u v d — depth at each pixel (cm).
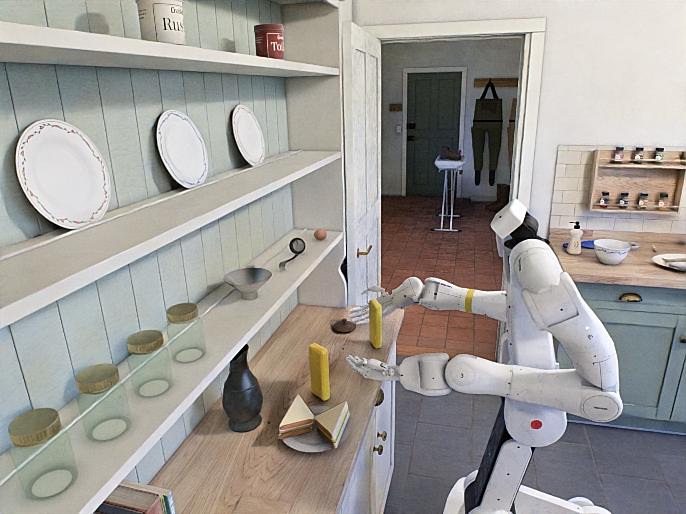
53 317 82.9
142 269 105.8
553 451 241.8
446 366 113.5
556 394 105.6
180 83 115.1
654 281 219.4
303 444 121.8
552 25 250.2
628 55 245.6
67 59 71.9
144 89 102.5
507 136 769.1
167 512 86.9
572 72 254.8
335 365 160.0
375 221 294.1
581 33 247.9
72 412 84.2
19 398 76.9
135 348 85.0
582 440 248.6
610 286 228.8
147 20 83.9
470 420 267.3
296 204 192.9
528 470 230.2
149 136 105.3
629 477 223.0
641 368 238.2
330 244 175.8
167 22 84.4
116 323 98.7
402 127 805.3
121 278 99.4
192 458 119.7
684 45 237.7
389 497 217.3
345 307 202.1
